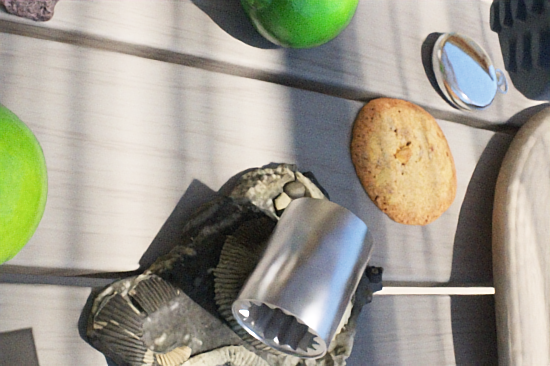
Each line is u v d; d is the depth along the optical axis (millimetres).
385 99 340
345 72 336
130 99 268
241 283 243
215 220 254
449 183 342
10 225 184
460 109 376
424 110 355
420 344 308
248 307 224
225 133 287
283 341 235
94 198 247
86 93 259
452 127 367
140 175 260
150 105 272
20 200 185
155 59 294
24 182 186
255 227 256
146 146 265
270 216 266
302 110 313
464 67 369
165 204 262
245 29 311
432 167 337
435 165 339
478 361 325
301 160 304
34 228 198
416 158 333
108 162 255
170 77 281
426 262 326
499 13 53
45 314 225
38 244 231
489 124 395
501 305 311
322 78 327
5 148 182
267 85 307
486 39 413
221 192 277
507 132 410
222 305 241
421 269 323
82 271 243
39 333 222
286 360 247
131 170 259
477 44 385
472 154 370
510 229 330
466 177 361
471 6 416
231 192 273
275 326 237
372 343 294
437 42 371
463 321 327
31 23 257
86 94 258
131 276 243
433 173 336
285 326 237
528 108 415
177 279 243
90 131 255
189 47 291
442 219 341
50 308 226
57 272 243
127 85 269
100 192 249
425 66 371
